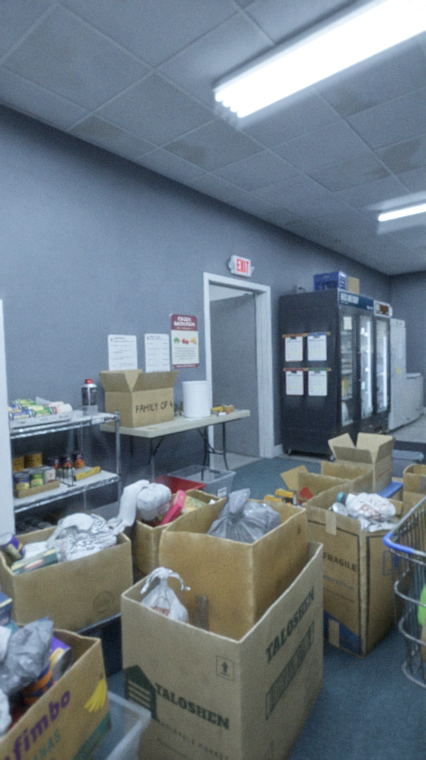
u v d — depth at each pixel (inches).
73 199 118.75
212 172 145.14
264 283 197.09
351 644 68.06
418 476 111.03
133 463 124.54
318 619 58.97
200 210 161.25
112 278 129.46
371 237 231.95
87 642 42.91
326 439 190.98
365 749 51.47
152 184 141.97
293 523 56.64
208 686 41.94
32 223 109.49
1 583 63.46
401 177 154.19
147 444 141.12
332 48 83.13
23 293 107.79
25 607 55.96
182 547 51.47
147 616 46.22
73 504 119.49
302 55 84.53
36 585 56.63
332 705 58.18
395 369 252.75
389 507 70.37
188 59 90.04
